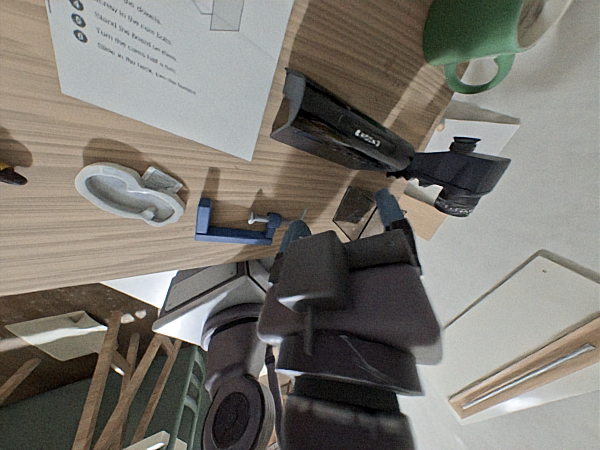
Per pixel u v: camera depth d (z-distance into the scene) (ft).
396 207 0.359
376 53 0.634
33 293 2.785
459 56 0.615
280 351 0.249
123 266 0.714
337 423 0.172
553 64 1.769
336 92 0.656
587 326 1.612
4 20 0.343
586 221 1.654
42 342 3.299
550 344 1.814
